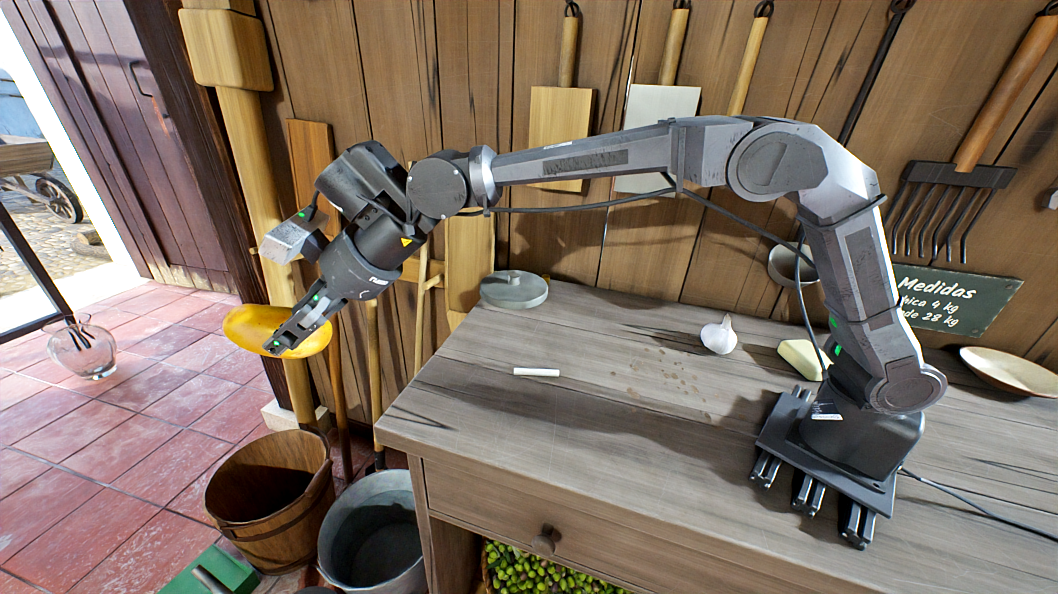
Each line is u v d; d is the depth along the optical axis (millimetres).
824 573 365
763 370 622
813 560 372
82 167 2295
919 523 410
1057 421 550
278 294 1033
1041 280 617
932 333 700
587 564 529
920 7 522
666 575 485
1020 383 613
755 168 290
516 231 867
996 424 540
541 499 493
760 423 523
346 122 874
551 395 552
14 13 1793
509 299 606
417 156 858
